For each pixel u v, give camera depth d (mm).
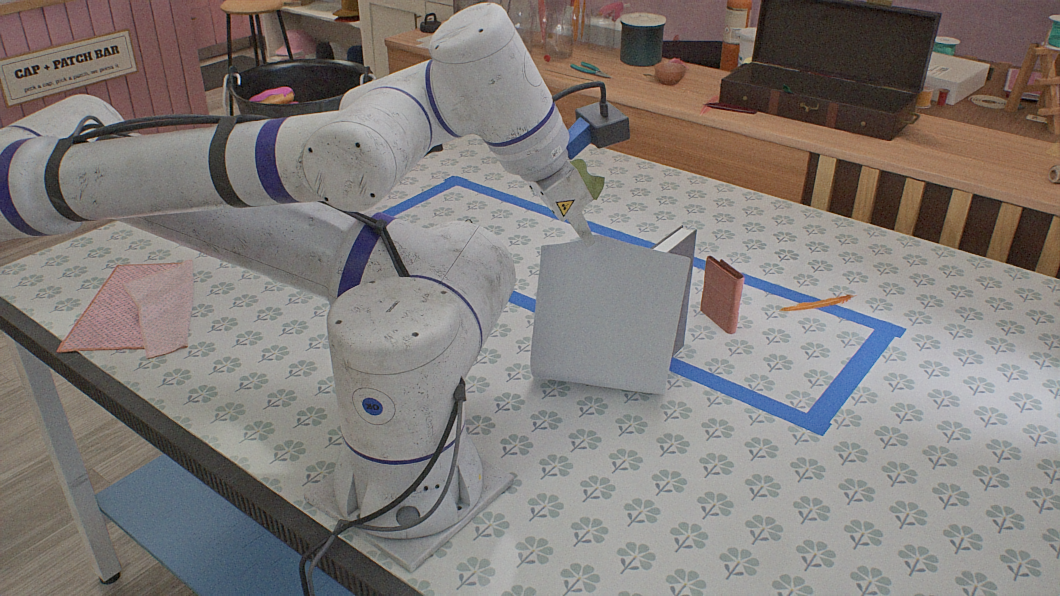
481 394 1372
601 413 1332
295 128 955
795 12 2203
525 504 1169
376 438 1041
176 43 4033
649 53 2426
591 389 1383
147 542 1926
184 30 4043
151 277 1670
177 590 2104
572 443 1274
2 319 1574
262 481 1207
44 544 2223
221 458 1248
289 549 1913
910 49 2074
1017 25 3150
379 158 911
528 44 2636
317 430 1297
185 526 1968
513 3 4225
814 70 2199
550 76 2369
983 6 3195
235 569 1864
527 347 1481
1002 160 1886
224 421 1313
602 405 1349
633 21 2391
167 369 1425
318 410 1337
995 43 3222
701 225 1869
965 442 1274
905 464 1235
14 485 2405
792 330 1526
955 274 1694
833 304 1595
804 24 2200
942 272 1701
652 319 1257
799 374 1417
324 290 1194
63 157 1062
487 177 2081
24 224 1090
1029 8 3104
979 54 3272
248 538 1939
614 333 1286
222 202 1011
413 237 1179
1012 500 1172
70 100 1274
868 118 1981
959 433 1291
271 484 1199
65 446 1895
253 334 1513
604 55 2539
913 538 1116
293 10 5233
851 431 1296
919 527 1132
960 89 2191
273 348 1477
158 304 1565
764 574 1067
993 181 1790
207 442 1275
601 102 1098
